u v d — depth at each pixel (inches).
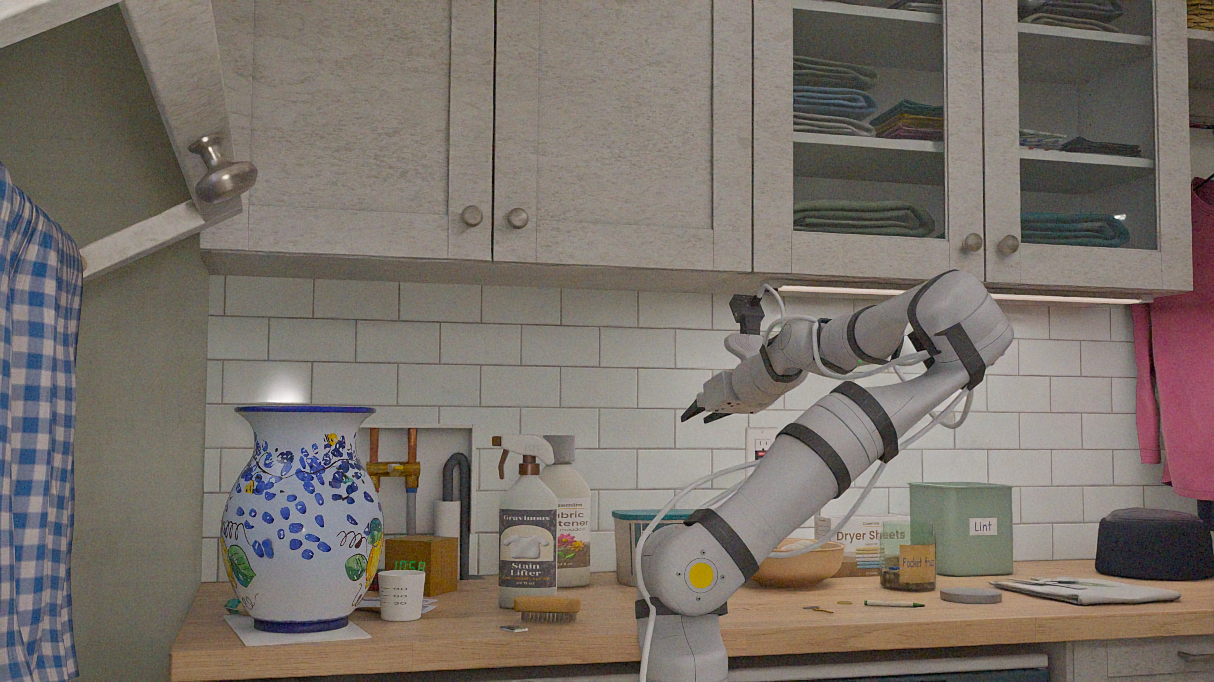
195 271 84.44
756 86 82.29
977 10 87.18
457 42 77.02
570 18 79.42
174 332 83.84
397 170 75.87
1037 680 73.72
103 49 83.69
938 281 53.95
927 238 85.23
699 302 93.78
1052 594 77.80
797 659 71.81
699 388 93.38
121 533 82.20
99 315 82.63
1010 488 90.96
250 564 61.76
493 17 77.74
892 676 71.71
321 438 63.60
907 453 97.73
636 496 91.56
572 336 90.96
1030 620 70.76
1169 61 91.32
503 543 72.94
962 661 72.65
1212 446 94.59
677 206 80.63
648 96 80.53
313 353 85.91
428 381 87.94
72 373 28.23
